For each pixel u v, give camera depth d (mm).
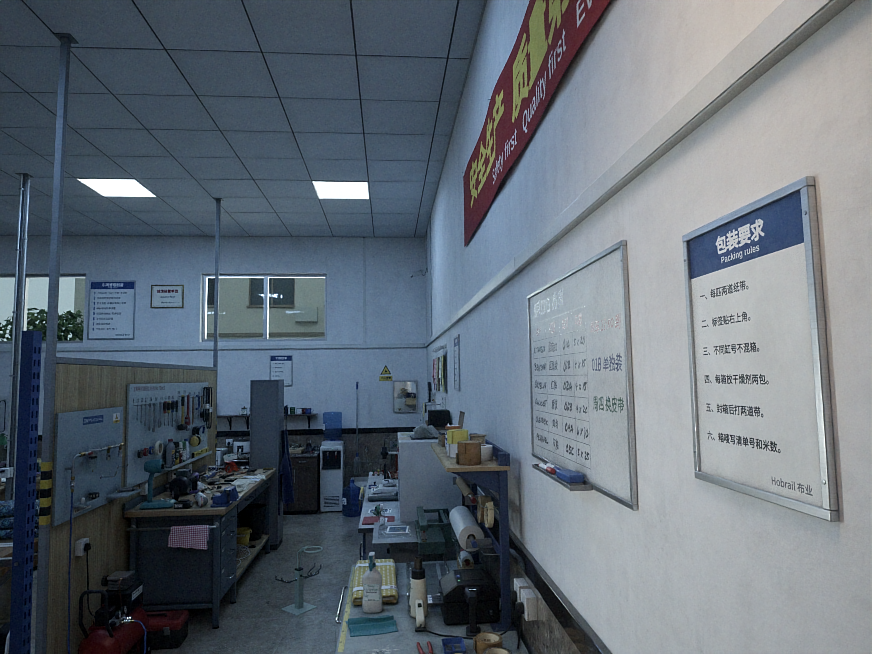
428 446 3899
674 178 1122
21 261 5614
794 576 793
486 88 3219
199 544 4084
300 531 6751
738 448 910
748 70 845
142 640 3682
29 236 8055
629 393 1317
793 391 784
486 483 2420
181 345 8112
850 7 687
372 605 2540
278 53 3663
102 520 3814
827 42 725
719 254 959
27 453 2157
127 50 3591
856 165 683
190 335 8135
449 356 5280
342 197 6594
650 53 1217
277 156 5364
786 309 797
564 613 1753
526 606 2118
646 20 1234
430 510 3723
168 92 4130
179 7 3189
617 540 1417
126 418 4177
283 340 8338
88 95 4151
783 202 801
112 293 8083
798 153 780
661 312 1181
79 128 4689
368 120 4647
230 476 5572
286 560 5670
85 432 3576
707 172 1005
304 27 3395
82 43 3507
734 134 925
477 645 2151
